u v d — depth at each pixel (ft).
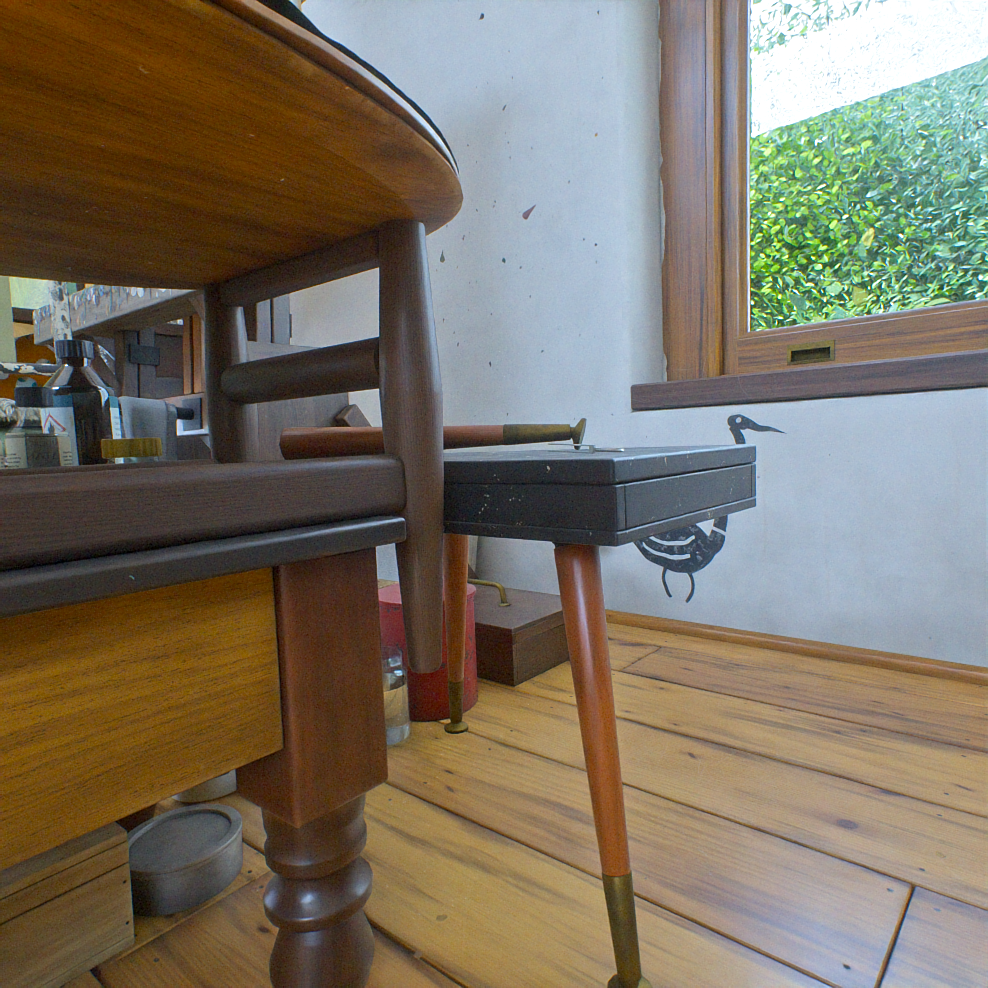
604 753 1.598
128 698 1.157
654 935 1.729
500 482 1.630
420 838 2.180
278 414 3.724
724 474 1.879
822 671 3.494
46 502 1.035
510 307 4.895
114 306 3.889
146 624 1.176
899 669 3.455
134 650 1.162
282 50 0.962
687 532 4.169
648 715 3.035
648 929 1.750
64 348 2.138
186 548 1.167
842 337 3.994
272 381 1.901
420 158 1.305
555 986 1.586
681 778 2.484
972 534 3.267
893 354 3.840
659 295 4.601
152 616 1.183
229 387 2.048
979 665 3.301
